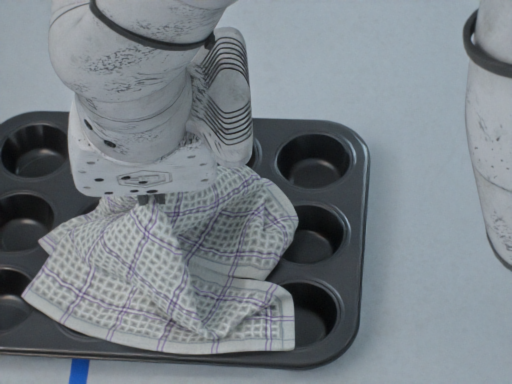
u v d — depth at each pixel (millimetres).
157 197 1129
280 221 1262
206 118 955
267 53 1442
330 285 1226
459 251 1277
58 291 1232
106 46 764
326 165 1346
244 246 1239
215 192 1219
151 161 974
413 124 1372
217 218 1276
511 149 634
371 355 1215
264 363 1184
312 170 1344
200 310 1215
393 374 1203
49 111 1370
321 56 1435
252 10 1481
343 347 1188
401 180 1331
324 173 1341
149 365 1223
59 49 781
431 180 1329
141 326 1206
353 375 1204
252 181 1261
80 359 1230
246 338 1191
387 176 1335
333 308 1219
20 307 1267
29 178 1320
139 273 1173
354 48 1439
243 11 1481
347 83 1410
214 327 1192
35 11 1500
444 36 1442
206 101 957
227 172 1244
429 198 1316
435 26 1451
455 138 1358
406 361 1210
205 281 1233
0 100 1424
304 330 1235
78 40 766
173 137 949
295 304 1245
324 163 1347
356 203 1279
